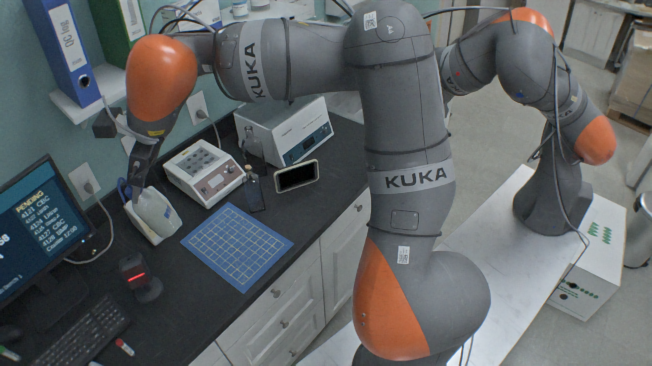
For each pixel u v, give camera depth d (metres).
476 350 0.855
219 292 0.989
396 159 0.505
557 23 4.161
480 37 0.790
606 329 1.631
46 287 0.938
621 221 1.722
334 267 1.481
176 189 1.304
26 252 0.812
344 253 1.491
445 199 0.515
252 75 0.527
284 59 0.516
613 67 4.176
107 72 0.909
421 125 0.483
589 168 2.622
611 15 3.609
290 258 1.070
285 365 1.510
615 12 3.556
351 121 1.575
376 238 0.542
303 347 1.590
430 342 0.510
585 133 0.824
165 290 0.992
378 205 0.544
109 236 1.143
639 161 2.303
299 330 1.455
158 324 0.911
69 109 0.771
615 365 1.481
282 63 0.518
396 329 0.510
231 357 1.083
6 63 0.729
